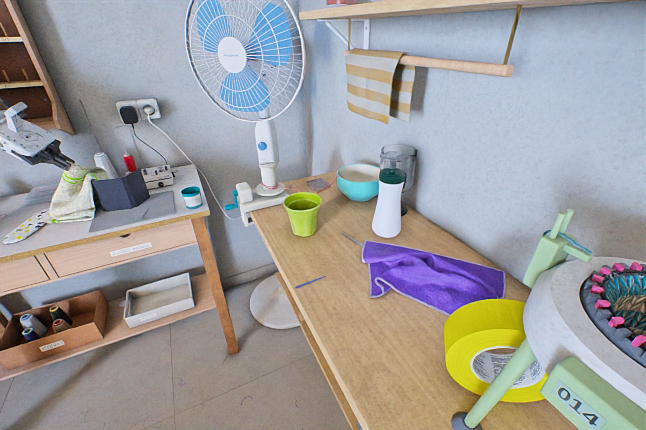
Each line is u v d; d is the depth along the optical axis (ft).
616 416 0.632
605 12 1.316
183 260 4.925
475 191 2.154
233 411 3.745
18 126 2.668
